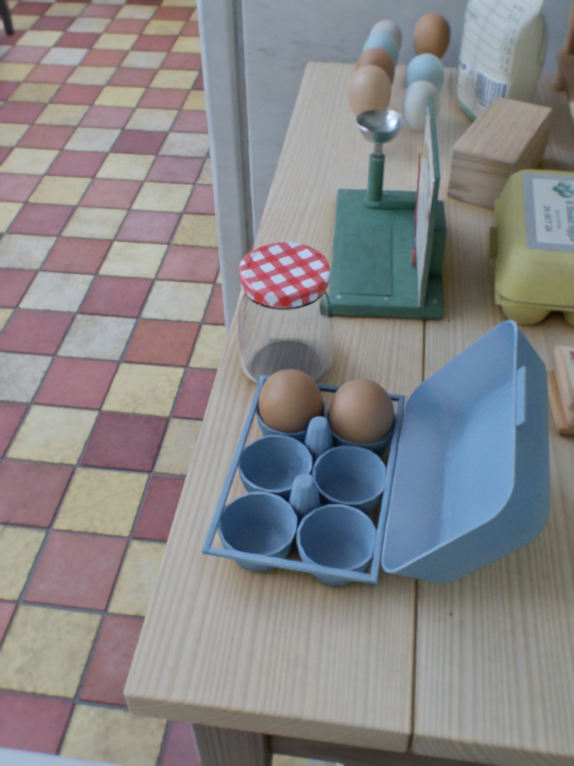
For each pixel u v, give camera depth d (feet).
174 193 7.782
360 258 2.443
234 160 4.202
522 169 2.686
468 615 1.645
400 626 1.630
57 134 8.671
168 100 9.204
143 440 5.521
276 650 1.598
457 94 3.325
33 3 11.472
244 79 3.933
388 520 1.672
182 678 1.561
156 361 6.087
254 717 1.524
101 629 4.532
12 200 7.746
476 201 2.711
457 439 1.867
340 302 2.301
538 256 2.114
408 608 1.659
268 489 1.872
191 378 5.948
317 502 1.724
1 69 9.890
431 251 2.308
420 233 2.346
